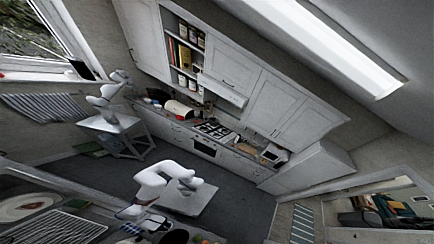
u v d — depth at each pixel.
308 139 1.436
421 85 0.279
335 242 2.190
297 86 1.022
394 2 0.151
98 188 1.384
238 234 1.715
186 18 0.894
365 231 1.920
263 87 1.123
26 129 1.078
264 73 1.026
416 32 0.169
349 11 0.207
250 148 1.896
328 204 3.195
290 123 1.333
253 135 1.994
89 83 1.171
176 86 1.395
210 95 1.490
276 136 1.500
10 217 0.659
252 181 2.520
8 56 0.875
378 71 0.294
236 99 1.196
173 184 1.005
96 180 1.423
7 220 0.647
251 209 2.077
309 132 1.353
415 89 0.311
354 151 1.581
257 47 1.095
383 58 0.272
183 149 2.293
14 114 0.980
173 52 1.142
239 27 1.026
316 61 0.322
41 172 0.732
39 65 0.983
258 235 1.831
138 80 1.500
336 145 1.611
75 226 0.655
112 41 1.124
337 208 3.255
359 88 0.335
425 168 0.847
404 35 0.185
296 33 0.284
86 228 0.667
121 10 0.975
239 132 2.035
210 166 2.309
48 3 0.848
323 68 0.336
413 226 2.455
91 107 1.324
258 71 1.027
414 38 0.180
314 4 0.245
